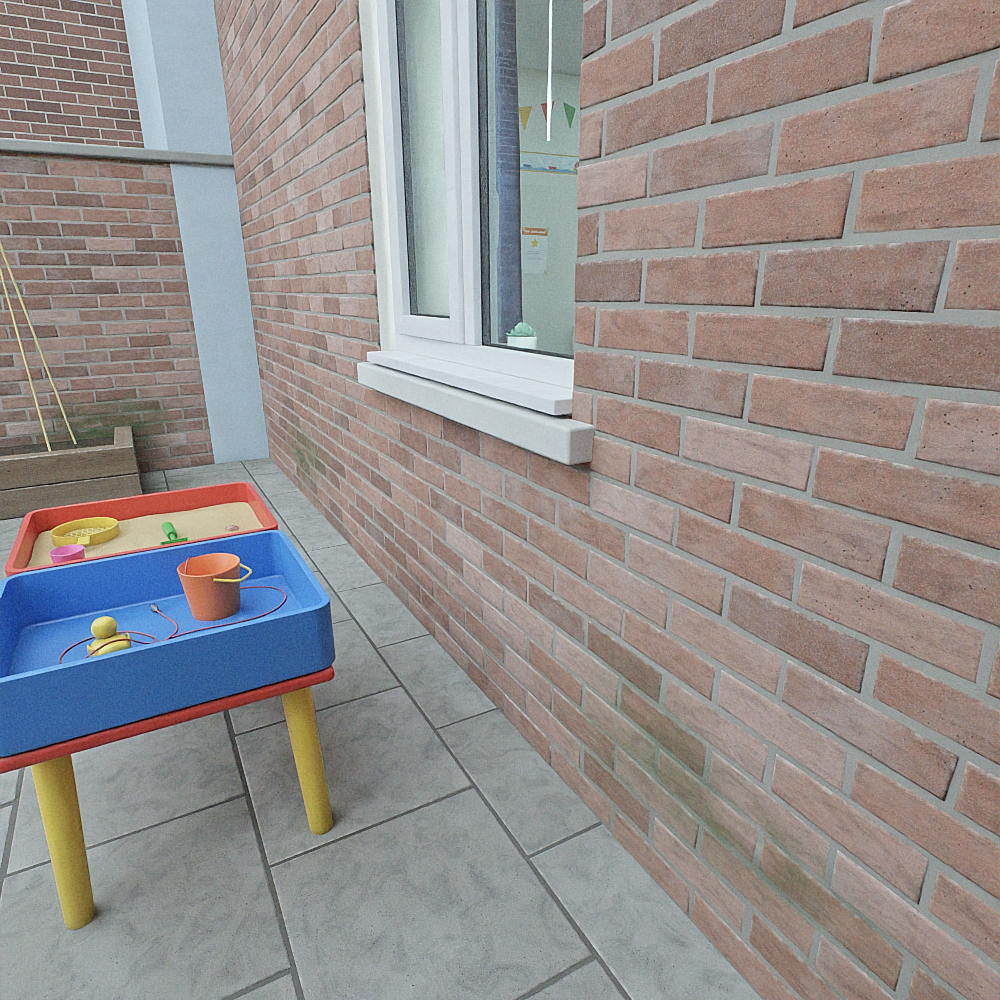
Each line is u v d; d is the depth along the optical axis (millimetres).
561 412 1241
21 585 1358
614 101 1021
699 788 1101
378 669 1968
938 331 666
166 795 1490
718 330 911
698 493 994
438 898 1232
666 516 1065
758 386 866
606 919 1187
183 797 1483
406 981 1086
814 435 810
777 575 891
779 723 929
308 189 2573
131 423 3971
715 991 1065
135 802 1471
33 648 1301
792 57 755
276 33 2617
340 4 1967
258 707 1797
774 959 1011
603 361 1143
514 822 1405
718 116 854
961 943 749
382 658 2029
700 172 896
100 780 1537
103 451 3399
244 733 1696
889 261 696
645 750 1219
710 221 892
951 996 769
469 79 1504
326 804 1371
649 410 1062
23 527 1624
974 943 735
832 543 809
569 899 1227
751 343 866
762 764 970
